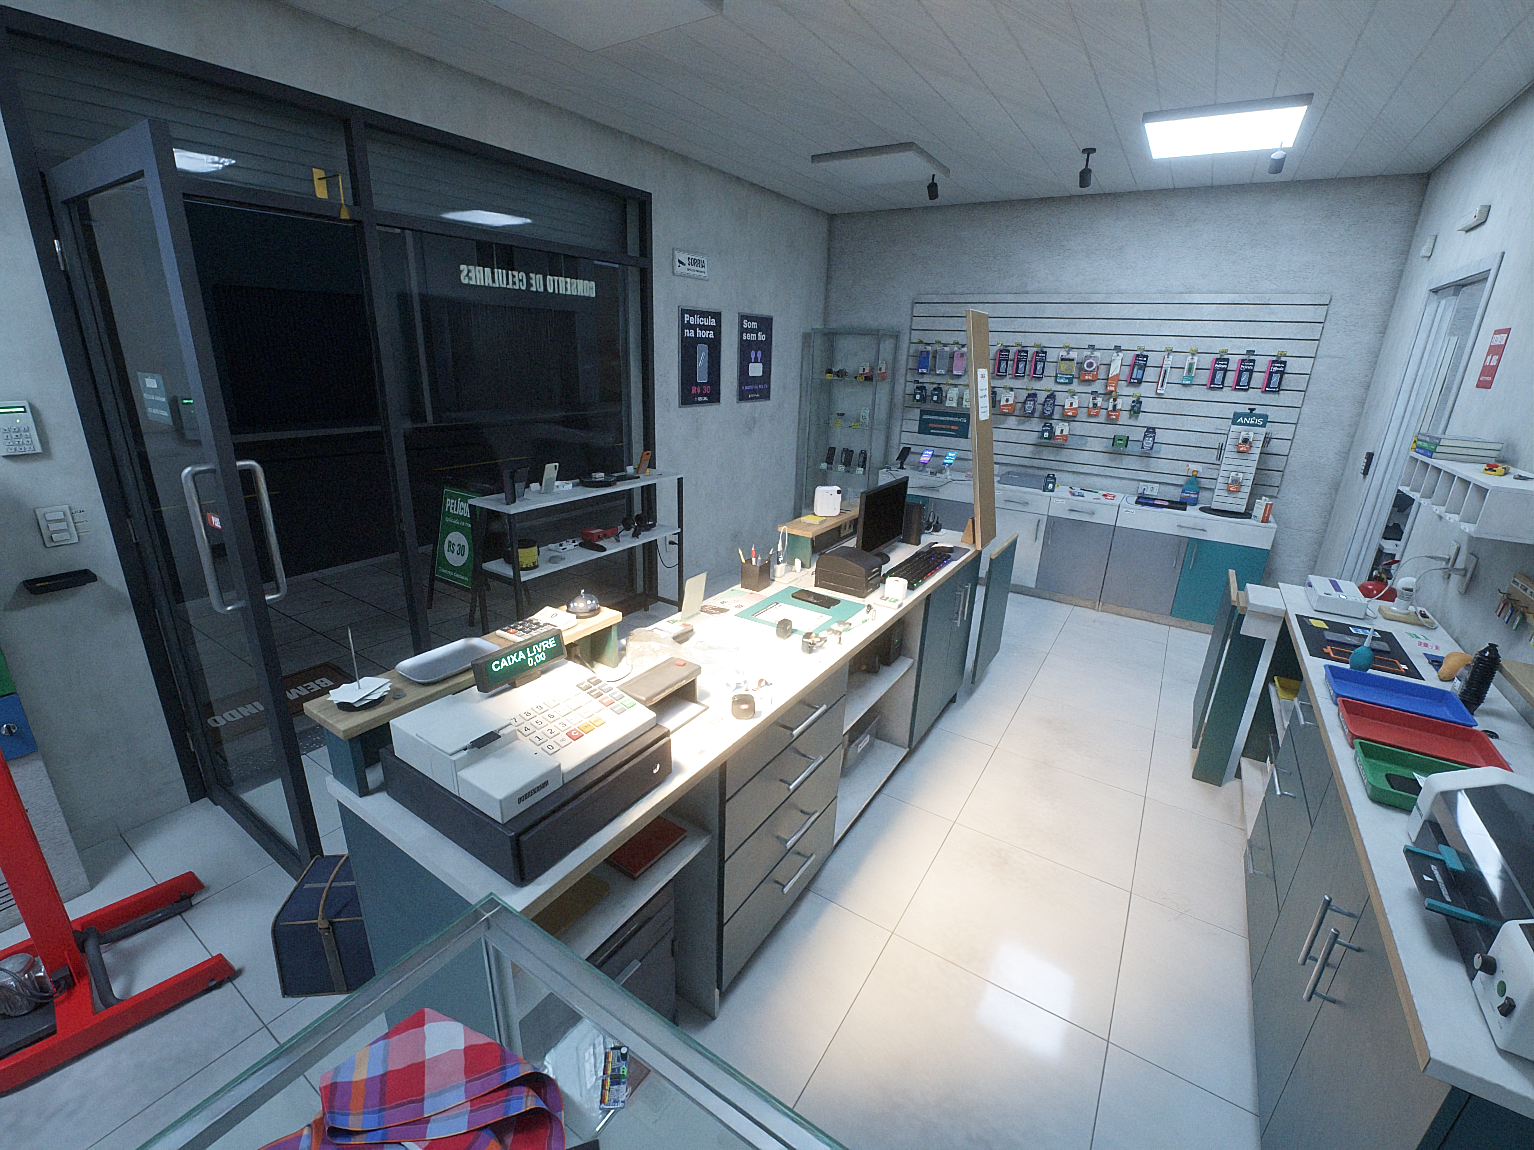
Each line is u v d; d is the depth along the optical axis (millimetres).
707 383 4427
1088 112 2894
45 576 1943
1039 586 4738
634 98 2948
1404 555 2641
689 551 4650
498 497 3137
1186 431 4346
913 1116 1489
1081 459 4742
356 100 2383
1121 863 2277
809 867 1990
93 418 1968
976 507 2759
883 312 5290
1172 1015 1740
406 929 1178
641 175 3595
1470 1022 817
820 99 2884
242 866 2117
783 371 5210
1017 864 2260
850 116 3081
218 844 2203
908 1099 1524
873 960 1882
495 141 2862
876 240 5177
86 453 1971
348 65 2338
